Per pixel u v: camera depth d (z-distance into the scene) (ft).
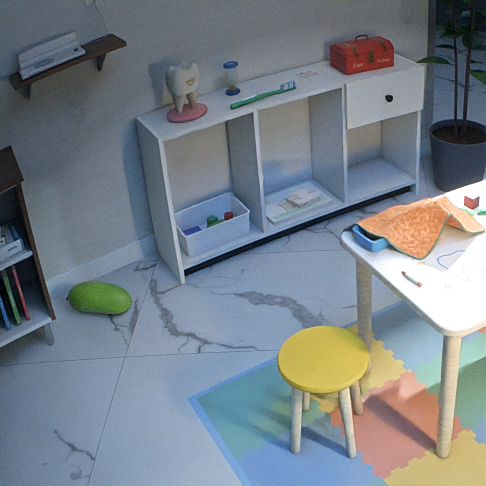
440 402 6.773
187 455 7.308
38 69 6.637
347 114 9.149
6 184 6.722
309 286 9.215
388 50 9.129
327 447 7.349
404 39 10.113
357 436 7.447
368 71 9.186
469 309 6.144
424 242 6.709
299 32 9.077
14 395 7.946
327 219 10.313
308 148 10.315
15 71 6.957
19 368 8.273
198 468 7.192
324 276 9.360
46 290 7.949
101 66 7.538
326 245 9.861
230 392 7.891
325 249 9.793
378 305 8.934
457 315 6.087
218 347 8.433
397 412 7.673
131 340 8.559
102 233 9.199
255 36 8.741
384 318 8.729
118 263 9.593
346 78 8.994
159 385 8.011
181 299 9.089
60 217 8.645
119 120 8.352
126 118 8.397
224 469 7.184
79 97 7.787
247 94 8.693
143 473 7.146
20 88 7.157
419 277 6.456
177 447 7.382
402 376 8.042
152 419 7.654
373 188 10.442
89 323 8.818
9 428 7.580
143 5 7.497
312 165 10.504
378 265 6.585
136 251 9.664
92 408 7.777
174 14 7.845
